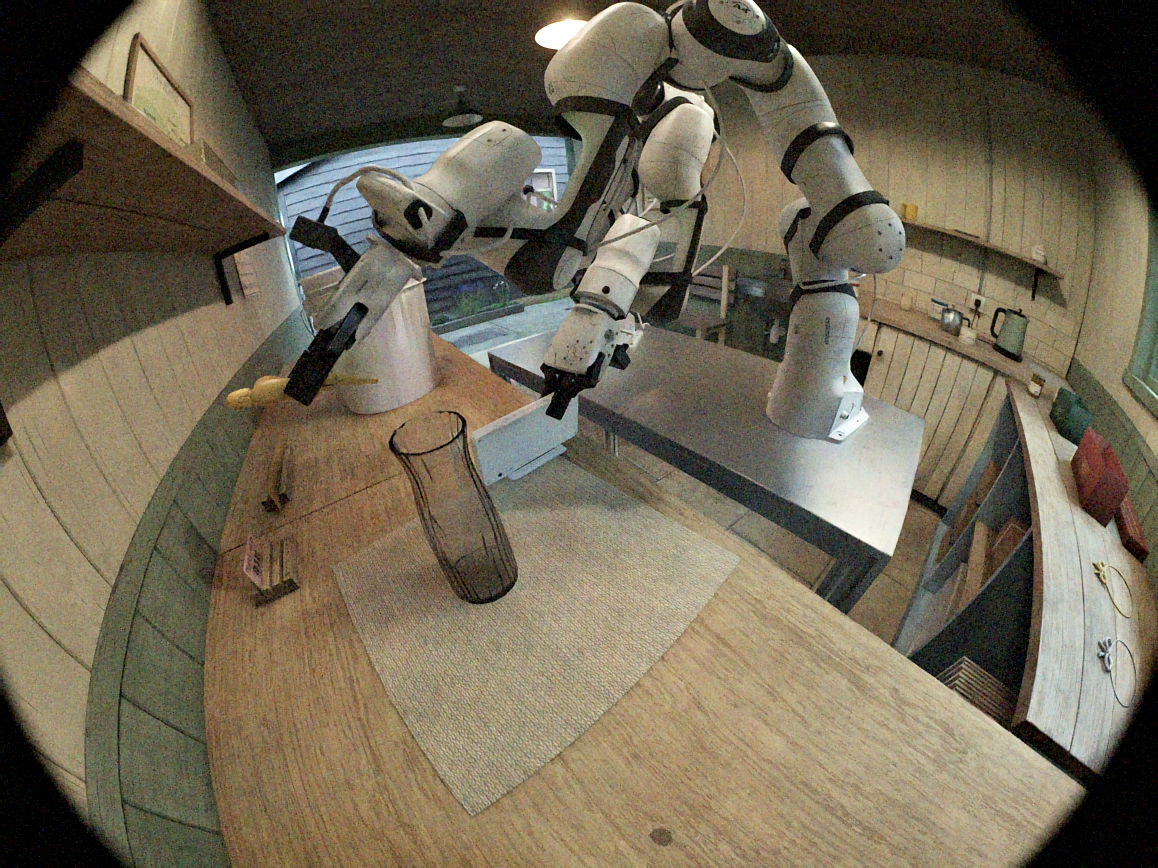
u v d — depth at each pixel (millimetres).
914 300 1275
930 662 564
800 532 423
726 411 616
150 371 335
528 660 305
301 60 747
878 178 1215
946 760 120
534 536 441
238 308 870
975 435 983
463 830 166
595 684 280
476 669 297
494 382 857
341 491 545
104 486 186
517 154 286
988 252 874
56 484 102
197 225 364
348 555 426
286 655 290
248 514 500
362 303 270
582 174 321
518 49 1297
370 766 205
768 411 592
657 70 286
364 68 1081
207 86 370
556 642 320
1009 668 331
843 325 424
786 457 492
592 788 200
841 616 293
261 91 820
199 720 181
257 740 194
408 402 808
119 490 215
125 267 244
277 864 84
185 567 312
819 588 873
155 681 151
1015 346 786
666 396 678
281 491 515
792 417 534
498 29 1037
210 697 215
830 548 389
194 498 405
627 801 188
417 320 762
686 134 439
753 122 1615
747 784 182
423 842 151
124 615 151
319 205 3064
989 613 412
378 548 433
